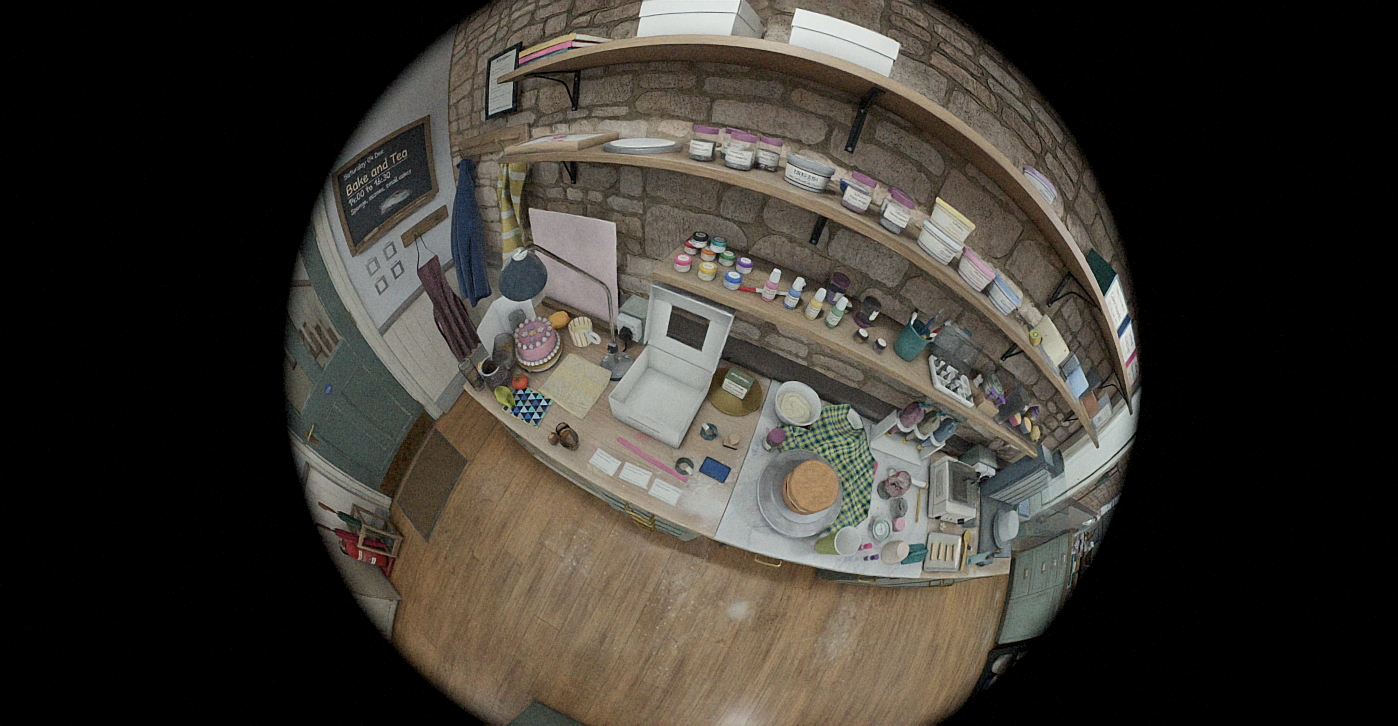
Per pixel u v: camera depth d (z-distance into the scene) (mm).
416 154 532
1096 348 300
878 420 1090
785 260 820
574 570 1179
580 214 941
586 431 845
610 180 797
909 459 952
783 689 797
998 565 596
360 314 604
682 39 250
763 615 1176
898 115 361
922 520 791
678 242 911
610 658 855
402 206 642
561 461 767
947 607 1072
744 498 804
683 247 801
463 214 893
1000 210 384
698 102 531
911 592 1231
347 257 395
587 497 1479
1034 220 291
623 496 747
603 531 1374
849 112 429
